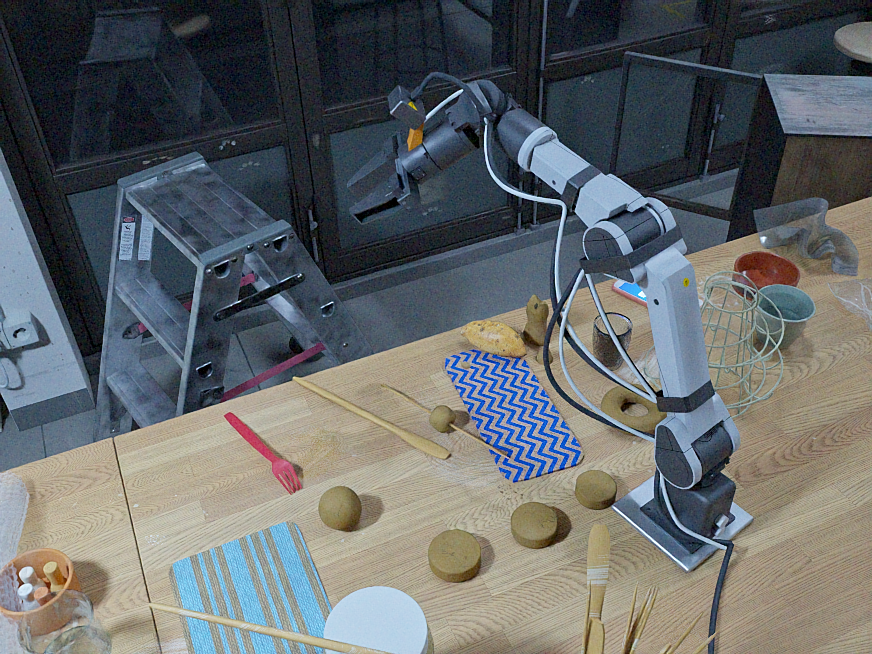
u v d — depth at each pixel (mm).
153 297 2017
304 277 1886
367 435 1296
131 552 1148
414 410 1333
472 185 2847
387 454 1266
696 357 1016
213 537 1163
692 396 1023
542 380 1375
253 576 1111
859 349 1407
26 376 2343
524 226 3019
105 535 1171
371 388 1373
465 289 2874
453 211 2877
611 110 2907
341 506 1133
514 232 3008
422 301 2832
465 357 1415
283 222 1801
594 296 1023
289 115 2411
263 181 2519
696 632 1035
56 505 1213
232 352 2668
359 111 2495
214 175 1997
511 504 1189
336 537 1156
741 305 1503
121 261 2034
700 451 1046
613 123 2944
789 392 1337
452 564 1091
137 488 1232
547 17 2572
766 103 2361
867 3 3084
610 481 1187
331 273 2791
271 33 2262
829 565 1100
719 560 1110
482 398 1341
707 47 2902
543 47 2609
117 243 2006
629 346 1431
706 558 1113
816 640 1022
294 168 2514
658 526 1139
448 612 1066
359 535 1158
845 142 2151
